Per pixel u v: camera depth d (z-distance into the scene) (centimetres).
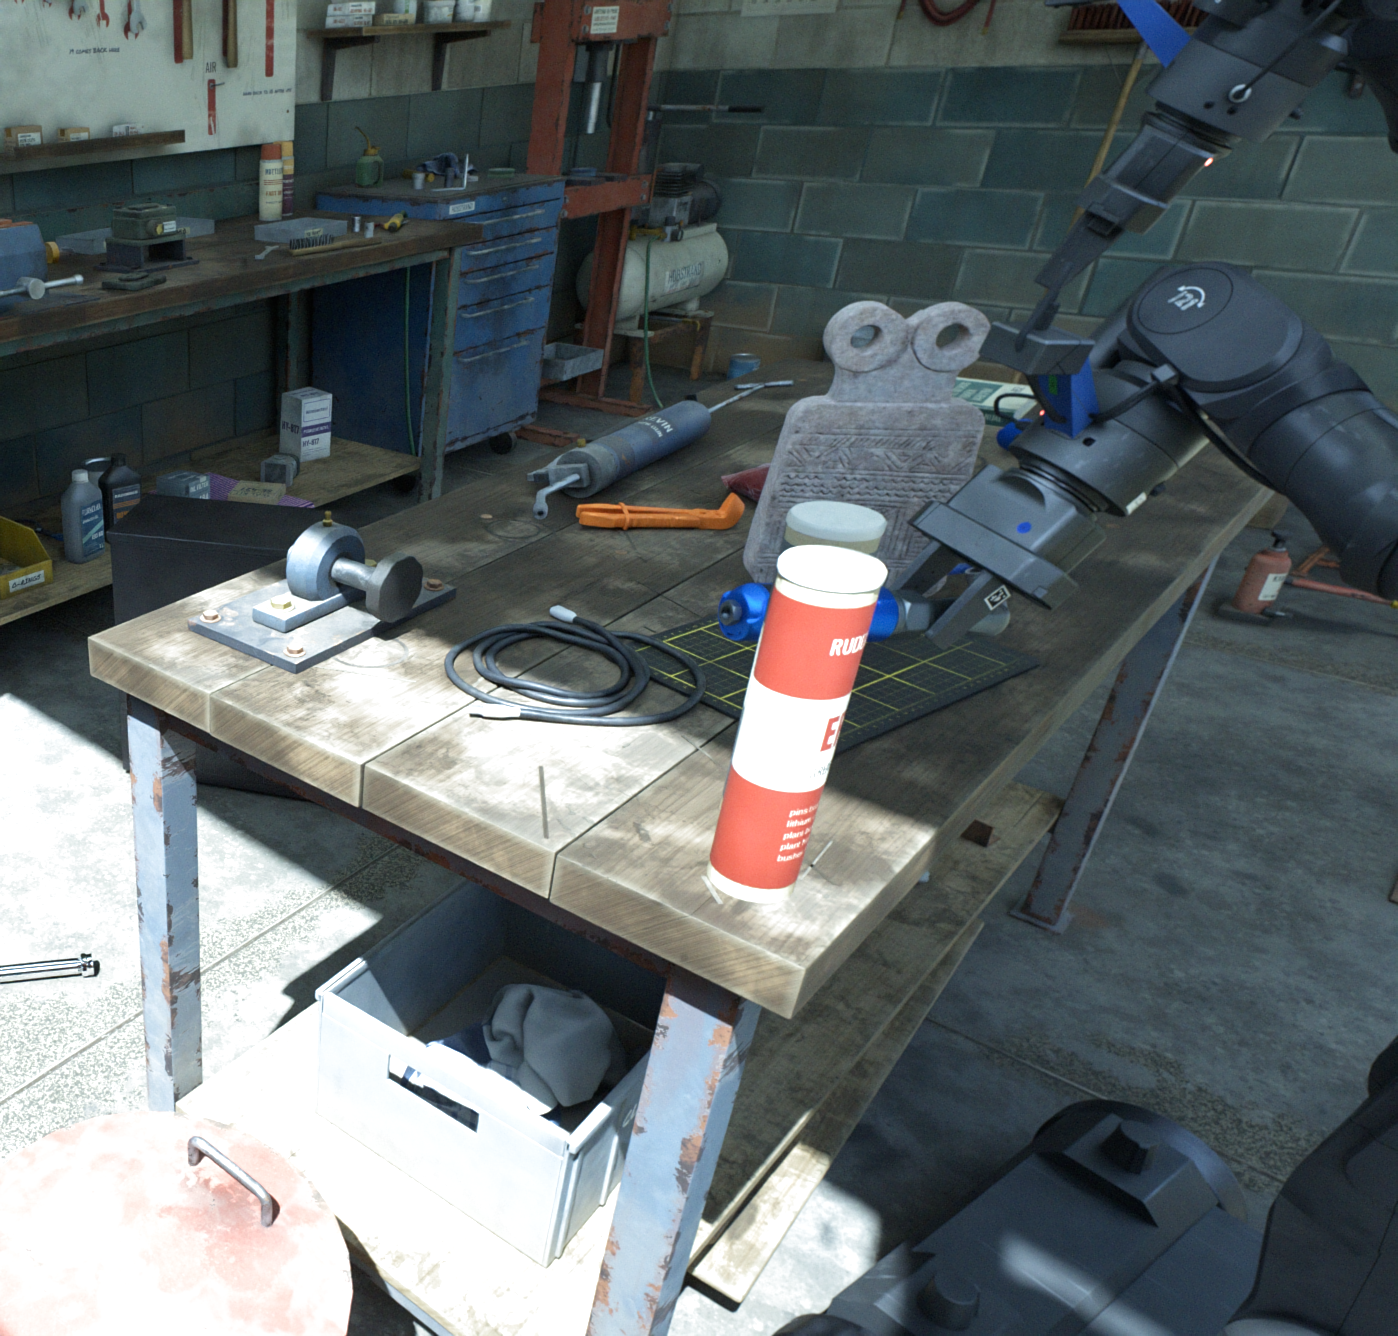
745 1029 85.8
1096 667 107.7
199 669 112.6
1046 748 248.6
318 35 354.0
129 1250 103.9
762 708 74.5
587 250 496.9
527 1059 140.8
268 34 343.4
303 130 370.3
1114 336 85.8
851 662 71.3
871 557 71.1
